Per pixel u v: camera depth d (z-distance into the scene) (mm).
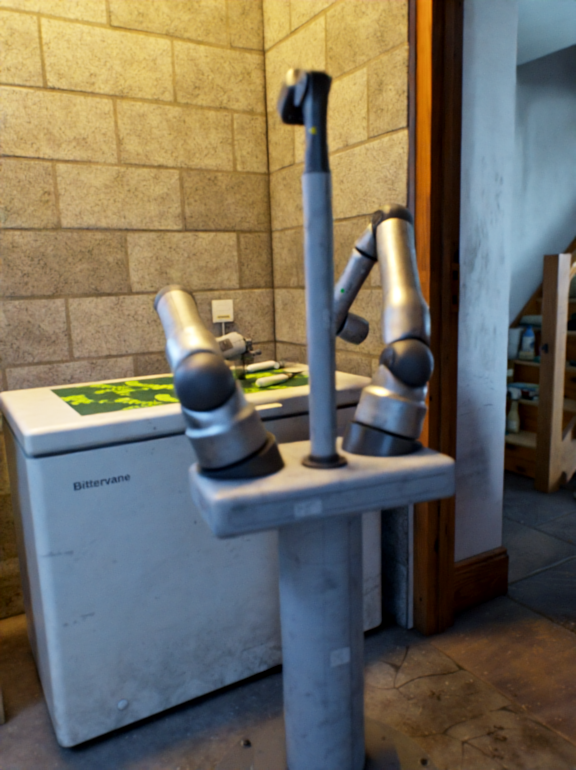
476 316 1989
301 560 1154
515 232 4141
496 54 1876
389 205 1394
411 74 1725
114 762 1506
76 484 1429
